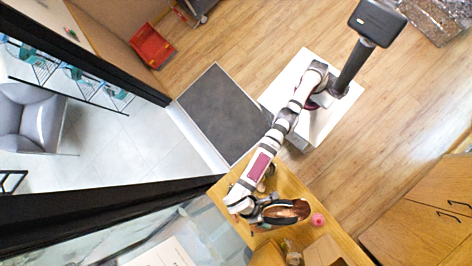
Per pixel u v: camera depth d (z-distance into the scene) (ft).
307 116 3.565
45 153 6.585
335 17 6.356
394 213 4.737
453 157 4.525
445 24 4.862
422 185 4.719
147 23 7.129
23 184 8.615
